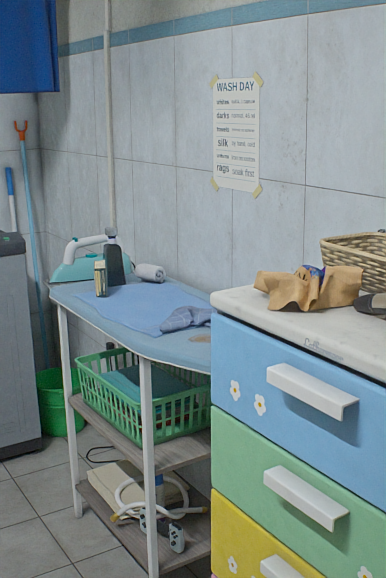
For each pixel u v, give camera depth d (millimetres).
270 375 988
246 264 1829
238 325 1105
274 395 1044
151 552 1764
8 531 2189
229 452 1187
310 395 915
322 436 959
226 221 1878
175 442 1855
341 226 1493
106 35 2297
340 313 1040
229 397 1158
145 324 1699
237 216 1829
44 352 3165
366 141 1386
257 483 1125
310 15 1458
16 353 2544
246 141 1737
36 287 3109
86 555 2073
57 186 2953
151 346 1556
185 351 1521
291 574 1056
